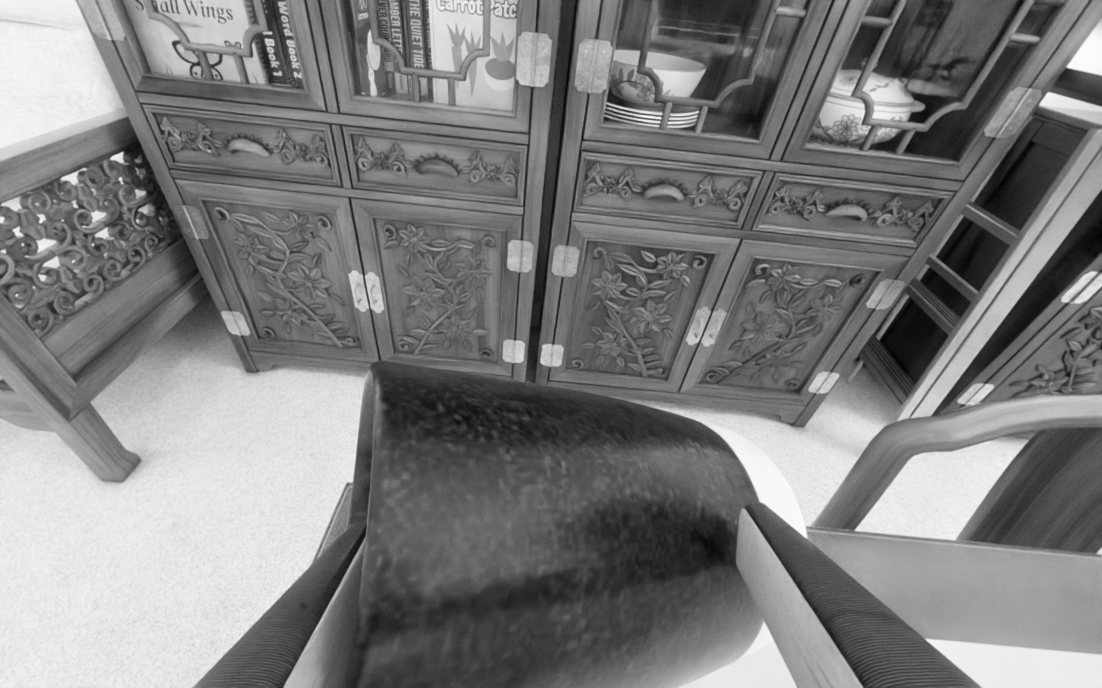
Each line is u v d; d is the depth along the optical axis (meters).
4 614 0.890
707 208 1.009
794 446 1.390
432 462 0.073
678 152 0.930
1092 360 1.220
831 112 0.968
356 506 0.128
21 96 1.079
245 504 1.100
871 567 0.264
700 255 1.082
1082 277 1.054
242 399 1.342
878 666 0.055
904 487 1.309
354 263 1.142
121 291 1.062
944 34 1.028
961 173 0.927
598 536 0.079
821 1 0.762
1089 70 1.135
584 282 1.153
